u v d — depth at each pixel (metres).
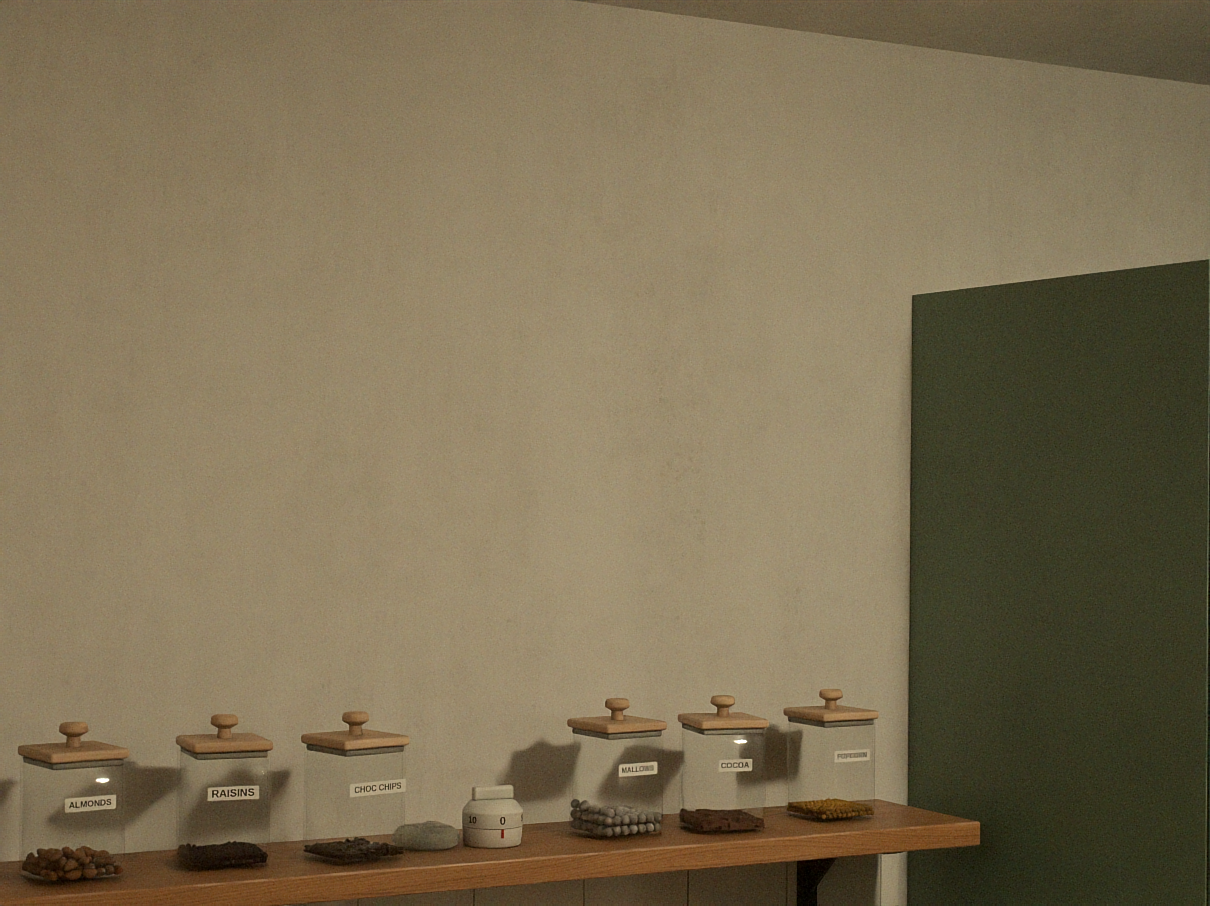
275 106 2.511
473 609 2.625
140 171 2.434
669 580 2.758
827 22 2.811
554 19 2.688
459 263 2.622
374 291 2.568
